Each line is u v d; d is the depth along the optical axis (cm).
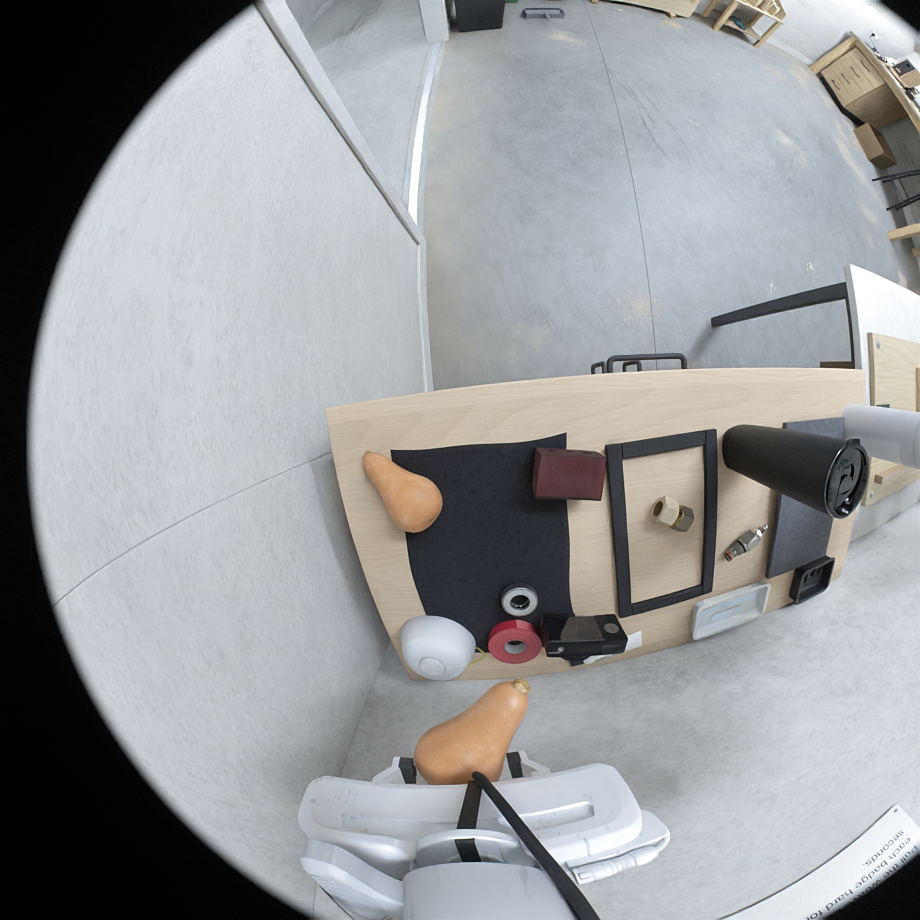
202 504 18.5
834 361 134.4
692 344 132.5
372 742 29.8
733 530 47.7
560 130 107.0
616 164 113.8
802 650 41.1
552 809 10.6
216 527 20.0
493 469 40.5
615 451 41.5
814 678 34.2
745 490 46.7
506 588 42.7
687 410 43.0
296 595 31.2
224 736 9.3
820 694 30.7
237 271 22.2
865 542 66.0
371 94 84.8
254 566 24.7
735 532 47.8
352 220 50.8
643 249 122.7
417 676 44.3
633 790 24.7
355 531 39.0
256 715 15.3
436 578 41.7
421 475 39.2
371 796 9.1
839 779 15.2
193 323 16.8
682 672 44.4
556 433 41.0
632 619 47.6
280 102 15.6
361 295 60.0
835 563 54.9
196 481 18.0
